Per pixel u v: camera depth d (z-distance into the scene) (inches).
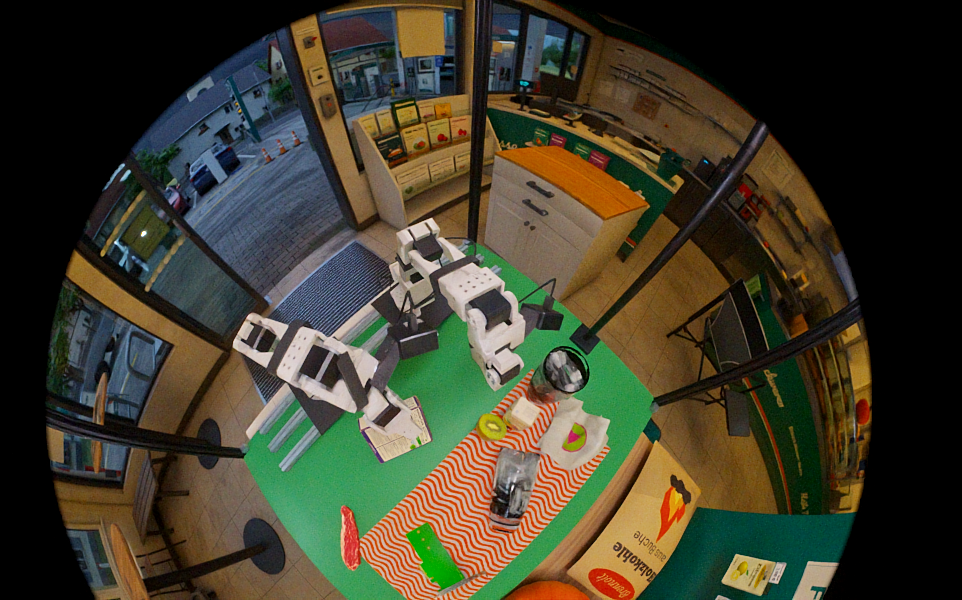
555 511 17.28
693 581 13.34
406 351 9.15
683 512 17.46
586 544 21.55
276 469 17.89
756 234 37.75
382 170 45.42
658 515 17.54
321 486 17.69
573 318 21.03
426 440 13.71
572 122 35.99
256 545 43.30
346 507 17.12
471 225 20.44
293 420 18.23
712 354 56.55
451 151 50.01
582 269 48.00
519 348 20.27
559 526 17.03
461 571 16.26
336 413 18.00
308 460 18.15
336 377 7.90
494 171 40.63
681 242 7.37
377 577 16.06
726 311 33.33
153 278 21.10
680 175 49.95
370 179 51.73
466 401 19.27
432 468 18.13
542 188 35.86
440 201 65.13
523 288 21.70
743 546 10.08
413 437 12.16
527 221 45.98
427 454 18.37
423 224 10.01
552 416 18.95
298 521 16.93
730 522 13.85
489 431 17.08
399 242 10.59
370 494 17.64
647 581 16.09
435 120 40.35
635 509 18.90
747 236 40.79
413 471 18.08
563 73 33.57
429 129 42.32
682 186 54.16
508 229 53.28
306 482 17.73
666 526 17.05
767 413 41.55
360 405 8.83
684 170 45.73
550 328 11.19
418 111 37.71
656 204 39.45
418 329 9.44
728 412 35.71
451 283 8.96
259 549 43.15
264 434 18.31
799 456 27.22
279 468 17.92
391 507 17.44
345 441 18.54
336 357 7.56
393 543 16.75
